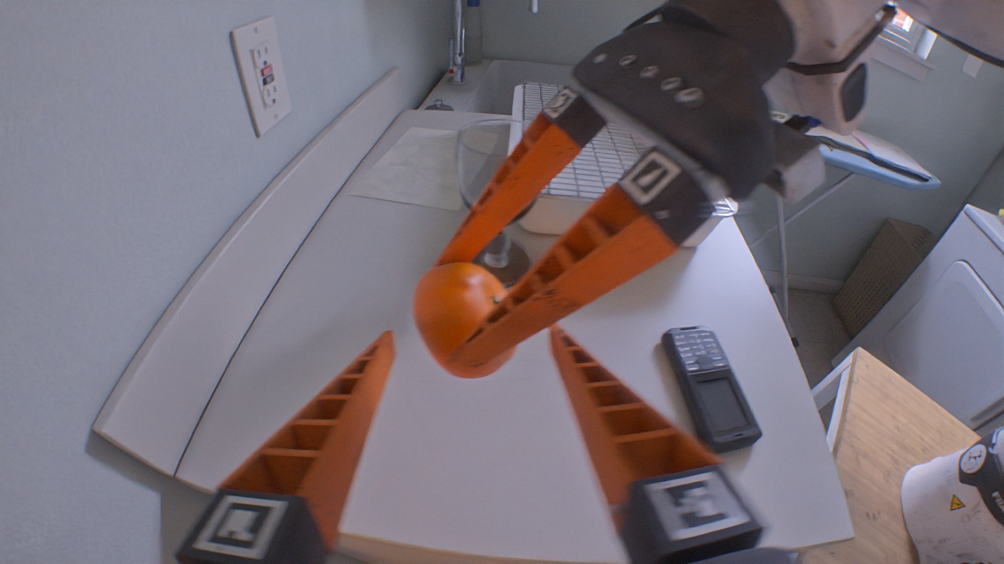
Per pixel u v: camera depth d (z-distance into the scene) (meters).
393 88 0.673
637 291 0.432
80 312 0.174
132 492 0.208
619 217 0.155
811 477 0.280
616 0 1.027
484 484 0.277
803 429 0.315
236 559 0.060
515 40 1.152
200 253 0.294
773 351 0.381
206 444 0.267
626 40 0.172
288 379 0.322
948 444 0.375
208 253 0.304
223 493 0.077
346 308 0.386
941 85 0.951
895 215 1.406
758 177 0.120
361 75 0.567
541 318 0.165
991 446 0.239
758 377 0.357
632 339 0.384
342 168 0.529
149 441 0.219
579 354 0.165
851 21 0.110
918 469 0.339
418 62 0.839
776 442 0.306
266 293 0.382
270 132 0.371
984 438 0.258
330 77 0.473
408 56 0.765
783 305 1.538
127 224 0.209
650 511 0.077
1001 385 0.627
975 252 0.771
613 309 0.410
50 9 0.112
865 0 0.103
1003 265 0.670
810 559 0.297
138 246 0.222
